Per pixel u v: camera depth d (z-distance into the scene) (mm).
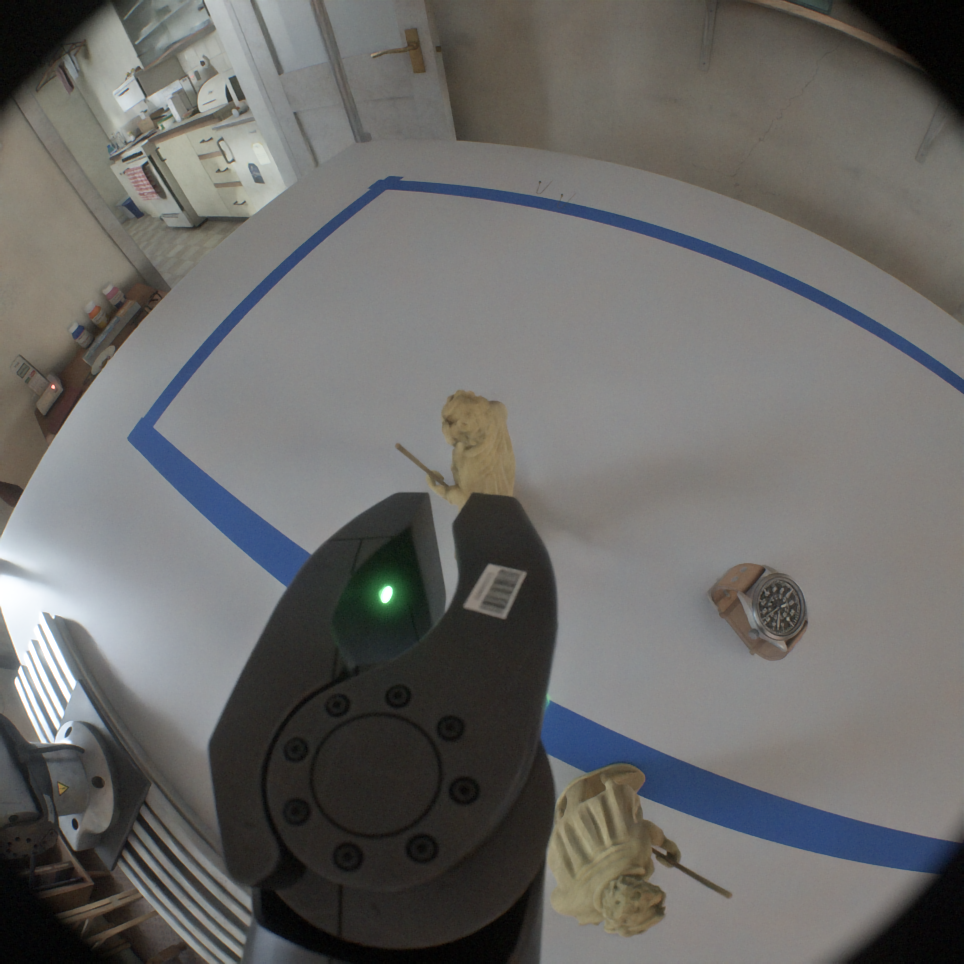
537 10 655
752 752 212
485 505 135
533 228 457
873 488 273
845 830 164
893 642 218
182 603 306
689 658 248
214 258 549
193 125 1502
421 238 472
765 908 152
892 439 288
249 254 529
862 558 252
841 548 259
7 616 320
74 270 823
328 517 324
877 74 351
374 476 335
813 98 514
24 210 570
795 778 196
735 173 827
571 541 294
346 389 378
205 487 353
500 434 207
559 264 421
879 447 287
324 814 53
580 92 848
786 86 532
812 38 385
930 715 182
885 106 400
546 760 72
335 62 508
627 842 126
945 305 653
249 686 74
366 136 665
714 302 377
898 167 496
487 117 1055
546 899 188
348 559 108
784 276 389
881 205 609
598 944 165
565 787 224
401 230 487
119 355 485
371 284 442
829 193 693
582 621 270
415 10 657
